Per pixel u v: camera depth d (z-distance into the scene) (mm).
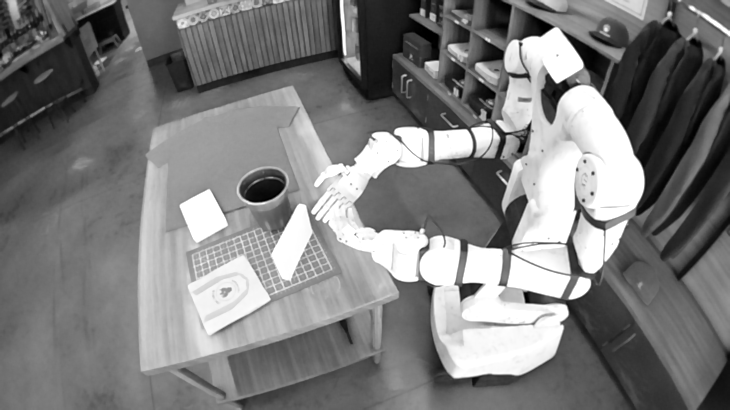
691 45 719
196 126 1587
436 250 708
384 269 1018
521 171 888
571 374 1418
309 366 1336
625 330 1228
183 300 958
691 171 744
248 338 879
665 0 904
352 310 938
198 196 1216
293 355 1369
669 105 890
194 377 1019
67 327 1634
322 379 1521
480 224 2114
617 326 1278
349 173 934
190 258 1061
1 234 2183
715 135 634
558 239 856
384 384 1495
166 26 4019
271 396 1461
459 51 2096
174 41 4224
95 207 2367
